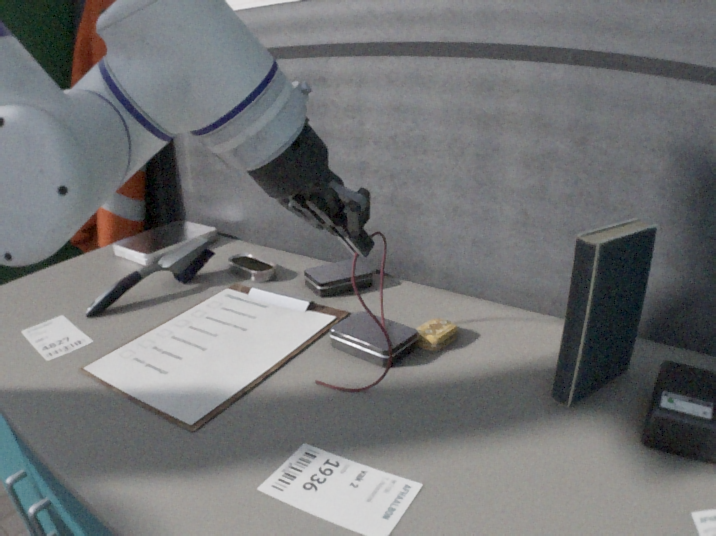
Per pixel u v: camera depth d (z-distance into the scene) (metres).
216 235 1.174
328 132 0.926
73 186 0.275
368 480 0.484
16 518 1.427
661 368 0.548
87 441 0.523
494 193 0.786
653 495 0.426
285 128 0.461
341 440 0.541
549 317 0.782
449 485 0.473
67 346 0.714
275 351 0.705
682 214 0.626
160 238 1.085
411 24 0.770
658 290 0.677
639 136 0.631
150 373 0.651
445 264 0.875
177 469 0.494
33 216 0.272
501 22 0.689
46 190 0.268
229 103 0.425
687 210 0.620
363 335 0.696
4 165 0.258
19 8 1.153
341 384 0.639
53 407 0.576
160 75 0.394
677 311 0.667
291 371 0.666
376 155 0.885
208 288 0.907
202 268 0.993
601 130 0.661
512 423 0.555
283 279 0.938
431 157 0.828
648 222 0.660
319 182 0.509
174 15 0.371
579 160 0.693
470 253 0.842
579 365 0.556
